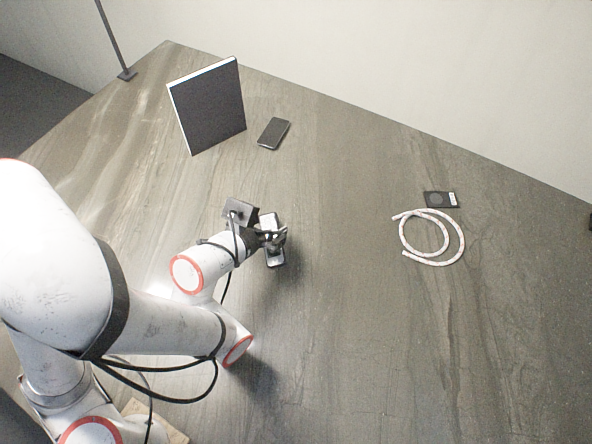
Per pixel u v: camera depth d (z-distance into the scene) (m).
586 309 0.891
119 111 1.284
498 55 1.015
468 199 1.077
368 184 1.104
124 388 0.797
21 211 0.334
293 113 1.270
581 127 1.030
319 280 0.940
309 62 1.410
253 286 0.932
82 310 0.316
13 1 2.193
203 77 0.972
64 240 0.328
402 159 1.159
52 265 0.310
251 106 1.290
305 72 1.460
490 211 1.054
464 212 1.052
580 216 1.046
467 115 1.224
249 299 0.913
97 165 1.148
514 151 1.226
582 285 0.927
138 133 1.223
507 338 0.856
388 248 0.989
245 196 1.080
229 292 0.923
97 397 0.616
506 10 0.910
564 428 0.743
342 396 0.793
